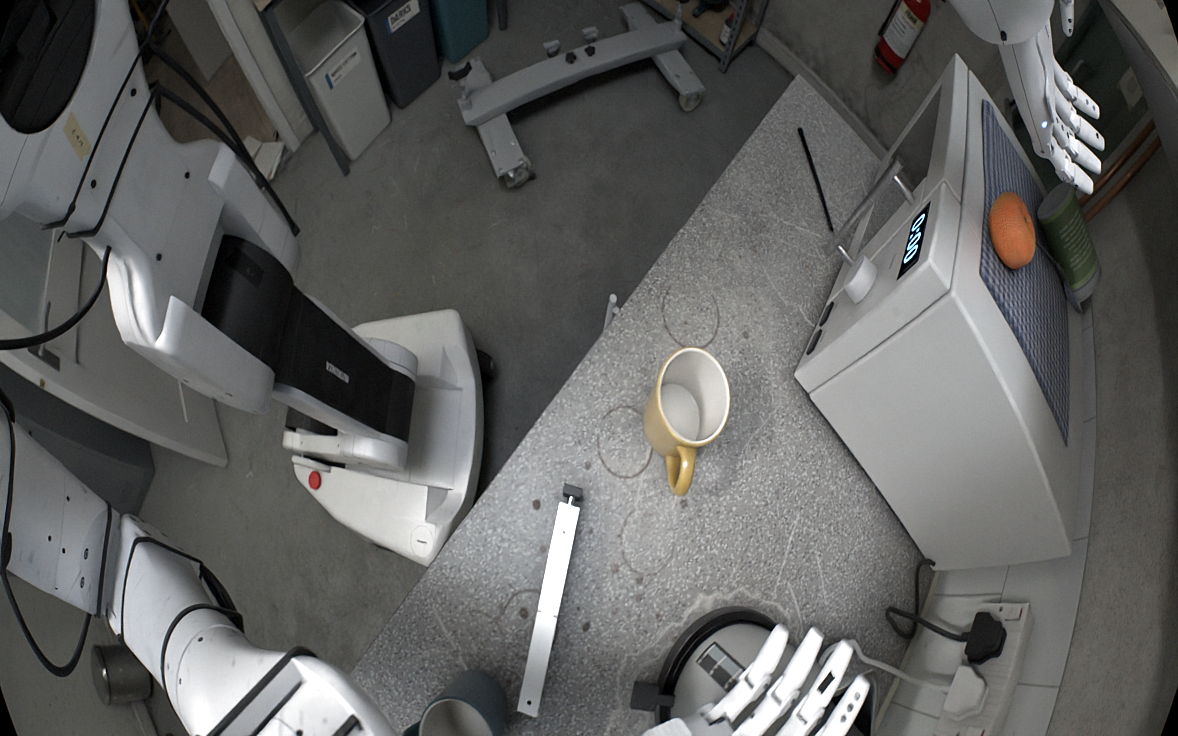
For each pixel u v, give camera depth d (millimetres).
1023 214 217
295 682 151
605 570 438
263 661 146
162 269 229
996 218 241
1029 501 231
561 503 402
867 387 387
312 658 157
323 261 1504
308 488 928
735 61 1933
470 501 1065
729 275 539
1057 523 198
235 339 364
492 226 1574
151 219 204
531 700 350
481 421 1123
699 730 190
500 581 429
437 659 400
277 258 424
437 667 397
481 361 1263
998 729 187
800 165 604
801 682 188
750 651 326
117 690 620
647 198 1645
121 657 733
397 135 1682
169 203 226
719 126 1785
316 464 883
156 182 202
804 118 637
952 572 411
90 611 111
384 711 376
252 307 388
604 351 502
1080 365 245
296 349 492
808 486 472
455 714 379
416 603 414
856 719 237
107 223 147
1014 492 248
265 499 1242
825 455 483
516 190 1622
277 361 451
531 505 452
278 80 1352
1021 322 239
